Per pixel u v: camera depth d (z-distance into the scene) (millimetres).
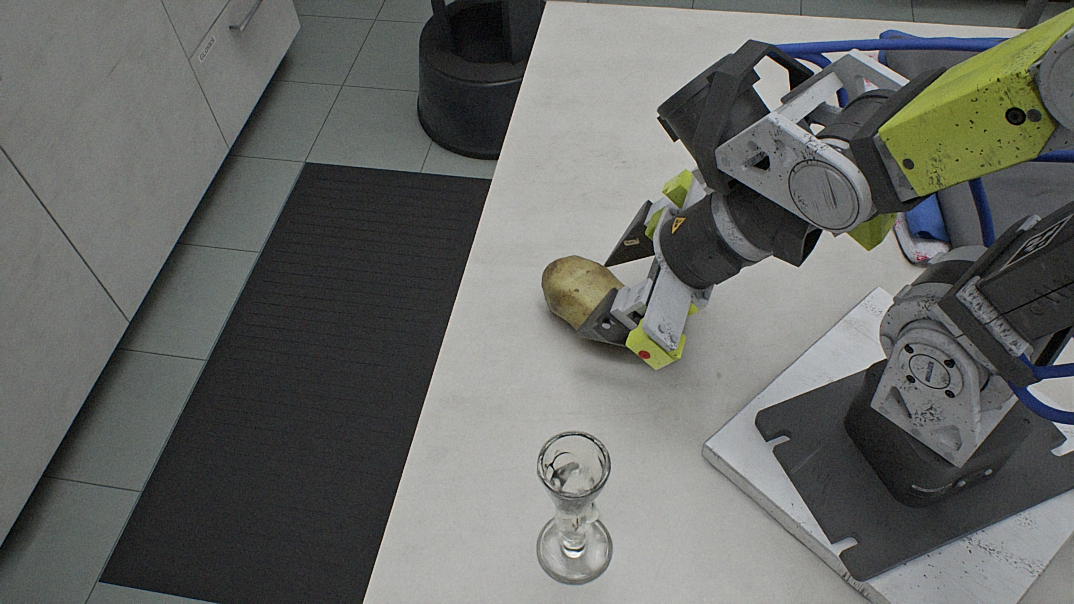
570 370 658
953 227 682
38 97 1439
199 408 1728
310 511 1579
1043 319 403
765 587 550
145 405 1752
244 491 1611
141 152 1727
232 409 1721
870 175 428
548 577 562
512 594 556
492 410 640
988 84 353
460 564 570
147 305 1912
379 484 1605
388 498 1591
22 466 1501
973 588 525
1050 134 346
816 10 2433
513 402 643
